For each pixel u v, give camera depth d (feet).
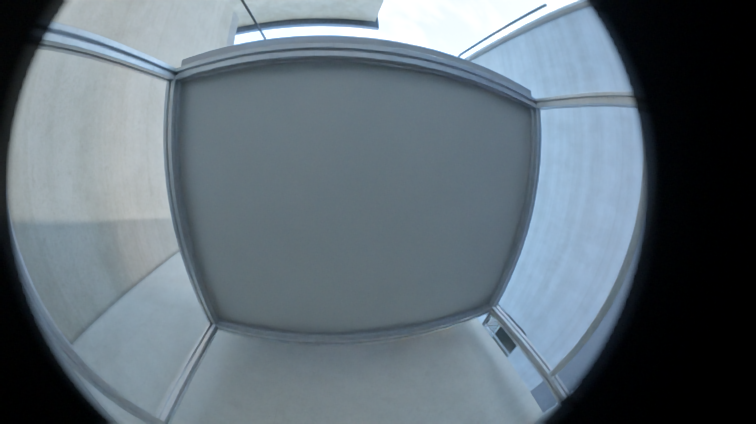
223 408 1.033
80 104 1.201
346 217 1.786
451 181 1.714
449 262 1.908
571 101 0.734
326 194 1.743
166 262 4.031
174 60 3.780
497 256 1.922
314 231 1.815
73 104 1.013
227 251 1.876
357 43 1.404
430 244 1.852
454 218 1.794
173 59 3.722
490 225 1.820
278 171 1.702
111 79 1.846
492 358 1.436
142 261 3.168
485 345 1.766
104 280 1.797
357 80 1.538
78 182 1.448
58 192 0.912
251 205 1.767
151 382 0.862
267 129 1.628
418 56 1.345
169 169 1.584
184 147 1.650
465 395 1.027
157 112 3.685
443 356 1.891
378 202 1.757
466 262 1.918
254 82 1.537
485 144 1.629
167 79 1.331
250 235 1.831
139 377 0.799
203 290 1.952
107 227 2.205
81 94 1.149
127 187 2.899
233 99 1.566
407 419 0.980
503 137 1.604
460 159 1.668
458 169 1.688
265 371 1.841
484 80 1.355
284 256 1.874
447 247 1.864
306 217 1.787
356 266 1.895
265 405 1.264
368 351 2.295
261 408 1.202
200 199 1.760
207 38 5.012
